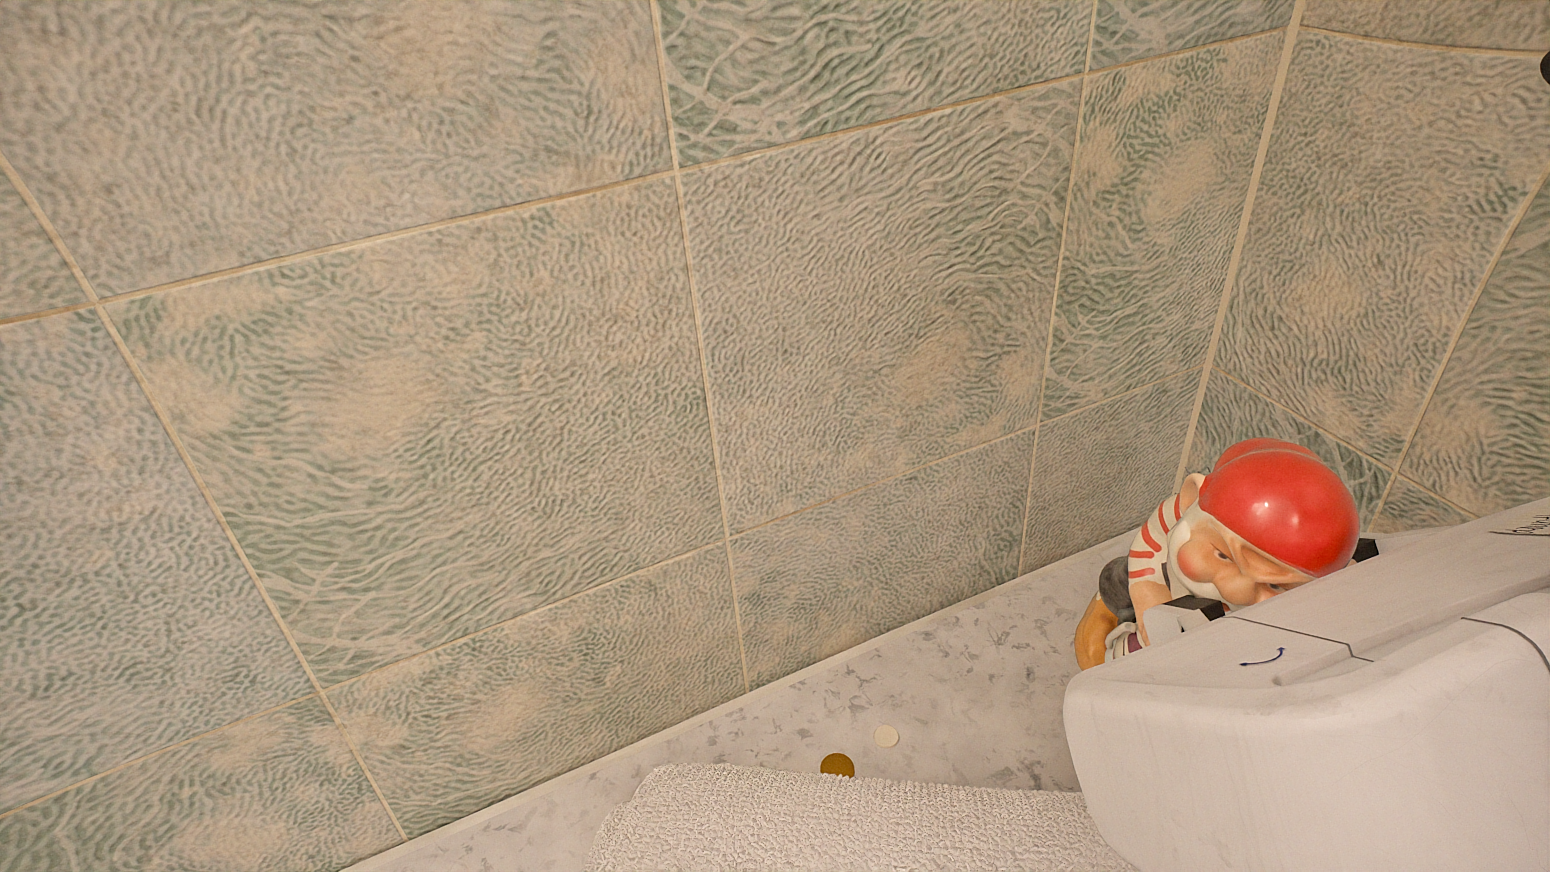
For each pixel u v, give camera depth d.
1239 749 0.150
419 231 0.323
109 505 0.327
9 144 0.264
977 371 0.483
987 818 0.359
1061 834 0.348
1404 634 0.181
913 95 0.379
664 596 0.471
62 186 0.273
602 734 0.506
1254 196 0.499
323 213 0.306
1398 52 0.410
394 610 0.403
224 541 0.352
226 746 0.403
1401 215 0.428
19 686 0.349
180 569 0.350
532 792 0.498
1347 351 0.475
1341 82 0.436
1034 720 0.513
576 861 0.467
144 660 0.364
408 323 0.338
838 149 0.377
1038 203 0.439
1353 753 0.139
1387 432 0.468
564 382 0.379
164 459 0.326
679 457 0.427
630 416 0.402
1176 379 0.562
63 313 0.290
